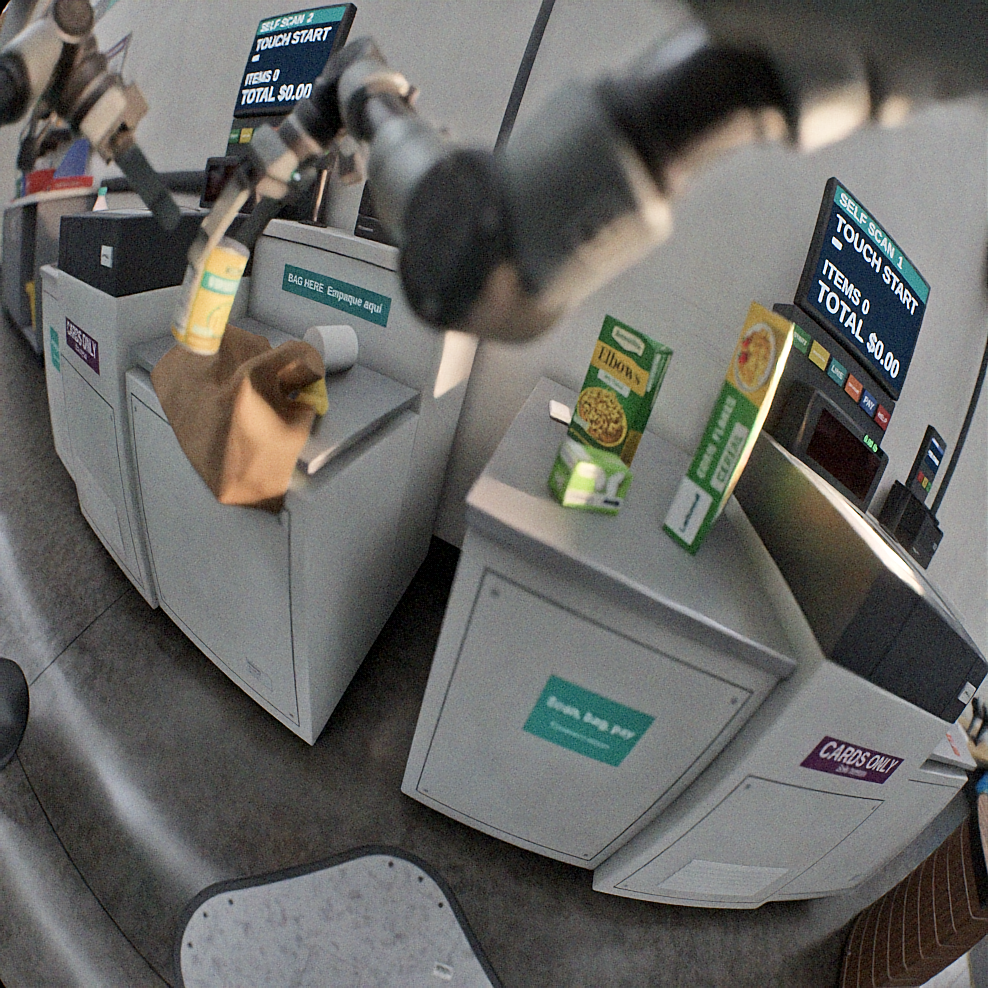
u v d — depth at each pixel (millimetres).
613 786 522
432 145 209
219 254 318
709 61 102
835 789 394
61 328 474
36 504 661
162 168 988
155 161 979
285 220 758
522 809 594
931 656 283
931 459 554
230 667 655
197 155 951
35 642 438
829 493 468
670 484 694
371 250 649
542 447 585
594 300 915
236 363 525
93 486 604
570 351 974
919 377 689
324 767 717
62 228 377
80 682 487
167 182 982
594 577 392
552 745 512
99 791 375
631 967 536
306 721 629
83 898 203
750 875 508
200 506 503
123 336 438
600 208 150
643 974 522
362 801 696
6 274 970
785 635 415
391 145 223
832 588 352
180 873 388
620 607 409
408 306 215
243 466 395
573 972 520
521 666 469
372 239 769
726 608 413
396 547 882
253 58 657
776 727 373
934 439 537
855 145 545
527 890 654
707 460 459
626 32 633
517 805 592
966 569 776
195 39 742
